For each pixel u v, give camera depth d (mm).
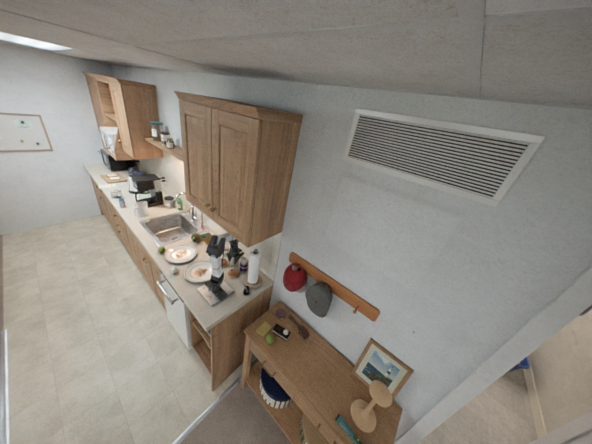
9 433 1385
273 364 1296
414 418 1182
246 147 1050
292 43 462
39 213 3095
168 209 2454
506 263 757
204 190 1453
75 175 3214
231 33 470
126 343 1963
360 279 1181
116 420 1514
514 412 1969
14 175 2770
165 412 1592
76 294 2309
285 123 1063
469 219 794
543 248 687
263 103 1317
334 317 1389
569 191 623
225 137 1133
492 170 718
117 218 2656
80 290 2358
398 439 1282
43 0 477
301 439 1449
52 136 2874
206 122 1214
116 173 3072
